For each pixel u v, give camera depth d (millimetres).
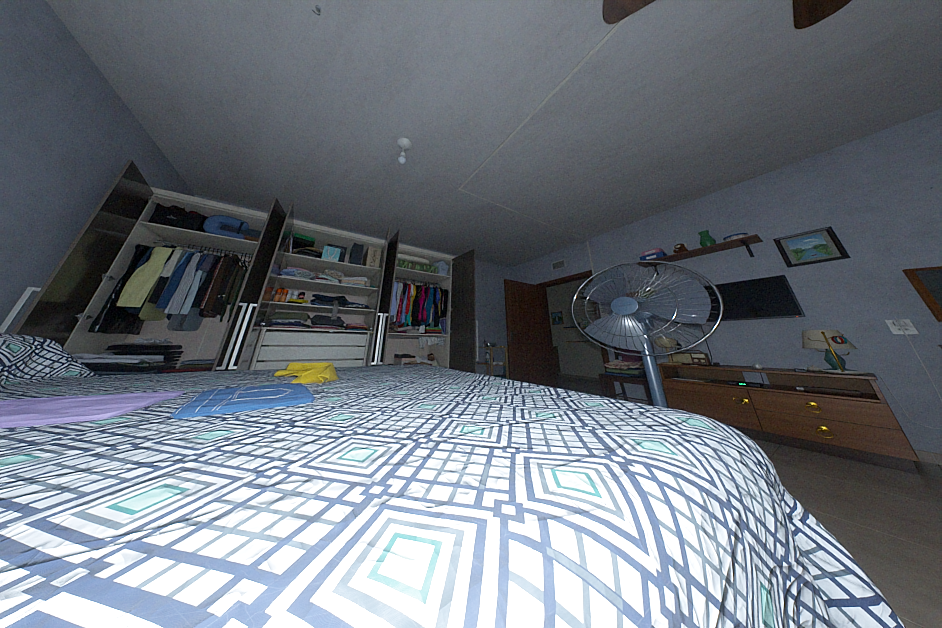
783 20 1088
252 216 2150
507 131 1668
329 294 2779
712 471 268
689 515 208
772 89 1379
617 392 2663
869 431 1283
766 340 1866
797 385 1701
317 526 165
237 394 541
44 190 1199
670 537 185
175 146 1827
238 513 177
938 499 990
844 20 1086
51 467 239
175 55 1246
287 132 1695
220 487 209
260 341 1934
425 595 121
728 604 180
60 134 1211
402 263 2841
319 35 1158
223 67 1298
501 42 1178
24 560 138
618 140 1732
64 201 1296
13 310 1136
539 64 1268
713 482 253
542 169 2025
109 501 189
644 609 144
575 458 265
